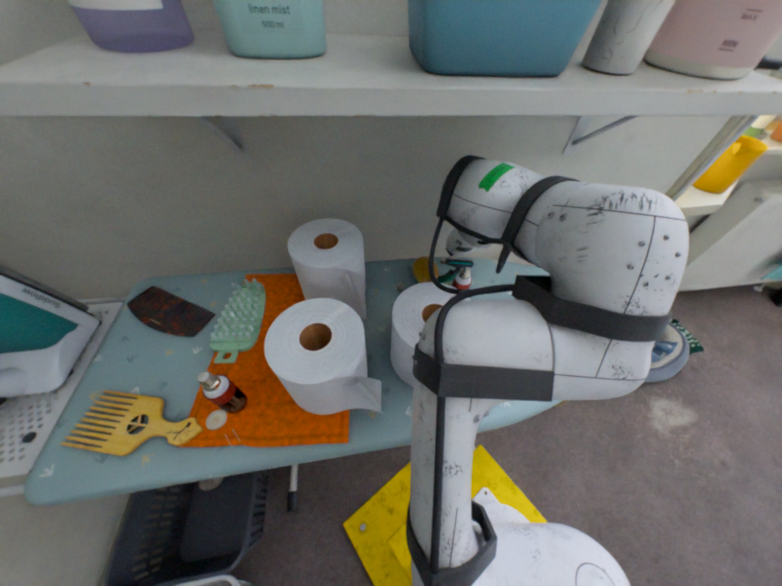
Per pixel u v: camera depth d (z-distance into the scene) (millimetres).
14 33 296
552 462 1139
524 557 223
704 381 1399
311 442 371
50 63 215
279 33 240
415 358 222
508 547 230
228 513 983
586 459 1153
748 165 664
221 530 954
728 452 1199
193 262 561
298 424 384
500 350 192
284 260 594
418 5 231
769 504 1090
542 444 1179
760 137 822
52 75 200
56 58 223
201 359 438
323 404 360
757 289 1814
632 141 509
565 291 204
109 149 390
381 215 546
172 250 532
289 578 895
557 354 194
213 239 527
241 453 363
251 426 379
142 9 227
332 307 369
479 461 508
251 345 446
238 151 409
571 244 191
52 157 387
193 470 349
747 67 285
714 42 275
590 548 233
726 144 370
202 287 525
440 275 577
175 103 211
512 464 1127
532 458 1144
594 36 280
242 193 468
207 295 514
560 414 1260
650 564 962
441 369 185
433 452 196
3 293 368
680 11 285
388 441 382
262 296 505
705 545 1002
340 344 336
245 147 412
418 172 489
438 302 389
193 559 907
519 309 210
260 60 250
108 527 762
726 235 1235
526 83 250
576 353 194
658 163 556
